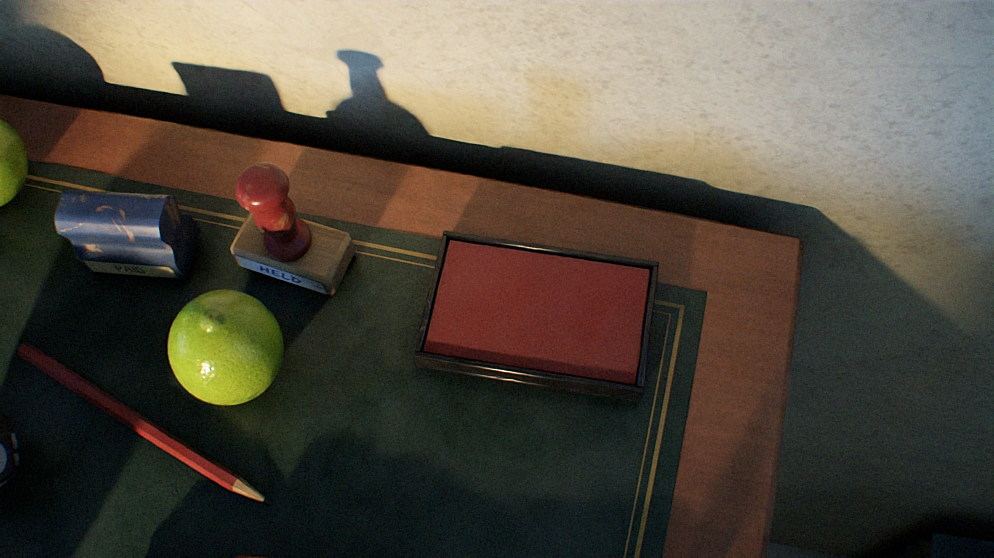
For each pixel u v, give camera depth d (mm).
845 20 370
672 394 443
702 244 480
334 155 513
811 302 592
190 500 425
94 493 427
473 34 437
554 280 460
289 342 461
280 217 428
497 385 448
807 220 509
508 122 495
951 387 655
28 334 467
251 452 436
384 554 412
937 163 435
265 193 409
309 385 451
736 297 466
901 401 698
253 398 448
